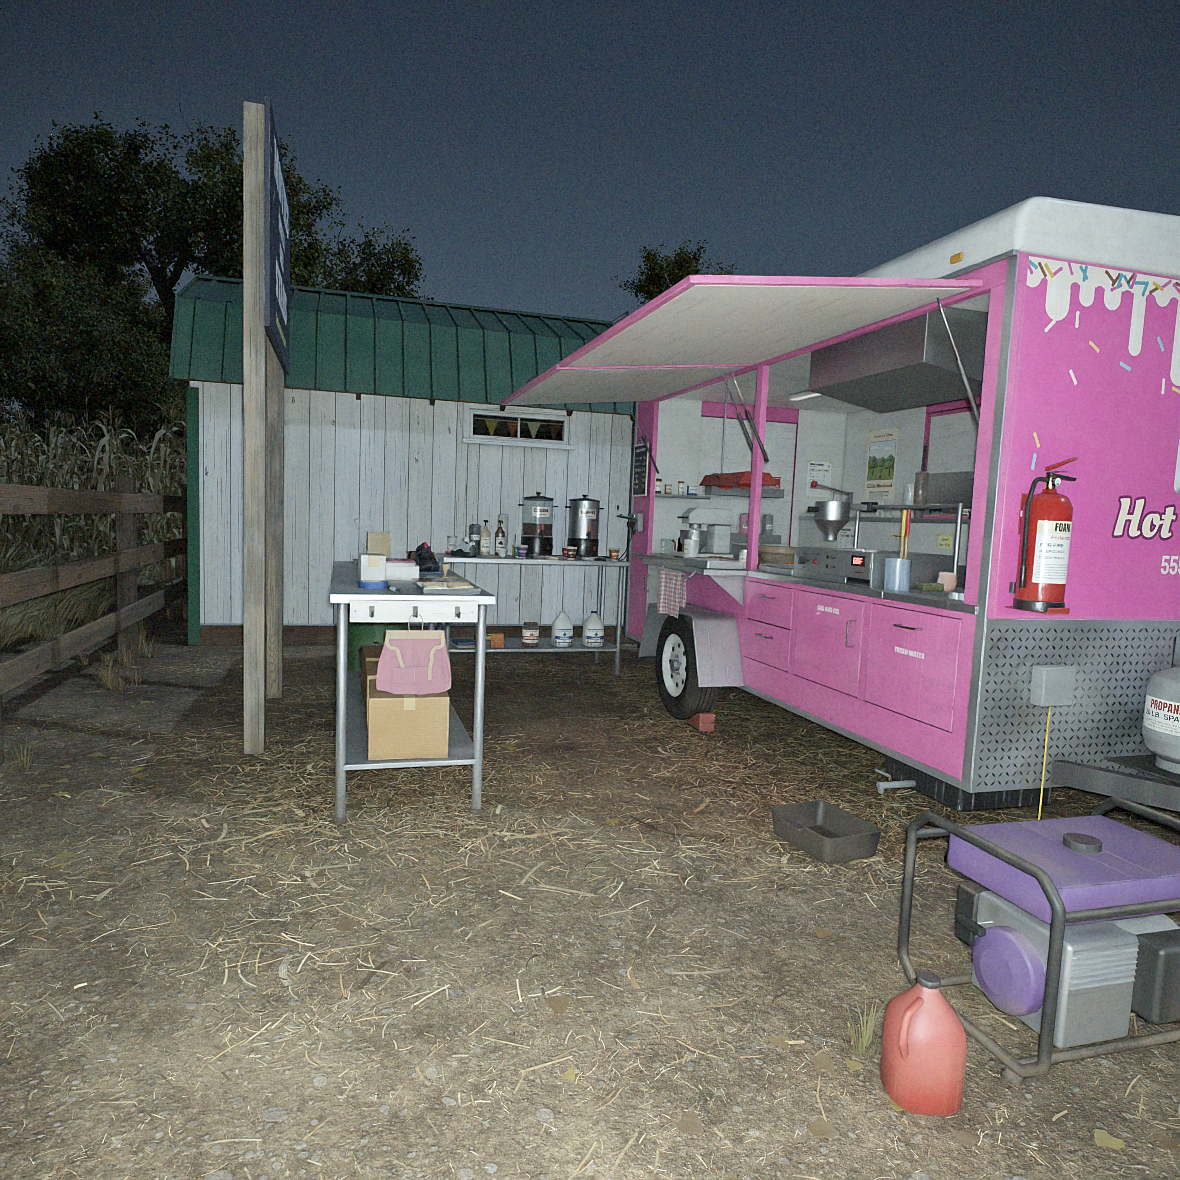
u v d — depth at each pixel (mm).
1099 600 2941
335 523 6888
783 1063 1799
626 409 7362
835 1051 1847
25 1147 1481
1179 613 3056
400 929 2305
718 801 3472
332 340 6769
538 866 2756
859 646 3484
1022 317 2720
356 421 6849
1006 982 1860
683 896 2579
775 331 3392
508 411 7199
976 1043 1897
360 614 2957
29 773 3467
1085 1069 1820
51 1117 1555
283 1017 1888
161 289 30435
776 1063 1798
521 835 3016
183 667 5802
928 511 5661
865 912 2522
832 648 3675
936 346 3389
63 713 4445
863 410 6445
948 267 2989
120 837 2852
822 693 3750
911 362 3452
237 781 3474
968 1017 1998
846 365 3899
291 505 6775
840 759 4176
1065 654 2916
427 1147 1520
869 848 2929
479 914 2410
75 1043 1769
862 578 3531
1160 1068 1835
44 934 2202
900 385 3780
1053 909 1665
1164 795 2720
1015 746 2897
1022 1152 1568
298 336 6695
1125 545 2948
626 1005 1989
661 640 5039
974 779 2861
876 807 3478
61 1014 1865
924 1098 1644
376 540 4151
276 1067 1719
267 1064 1727
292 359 6616
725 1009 1989
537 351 7272
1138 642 3008
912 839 2085
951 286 2767
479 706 3164
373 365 6800
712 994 2050
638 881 2673
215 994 1965
